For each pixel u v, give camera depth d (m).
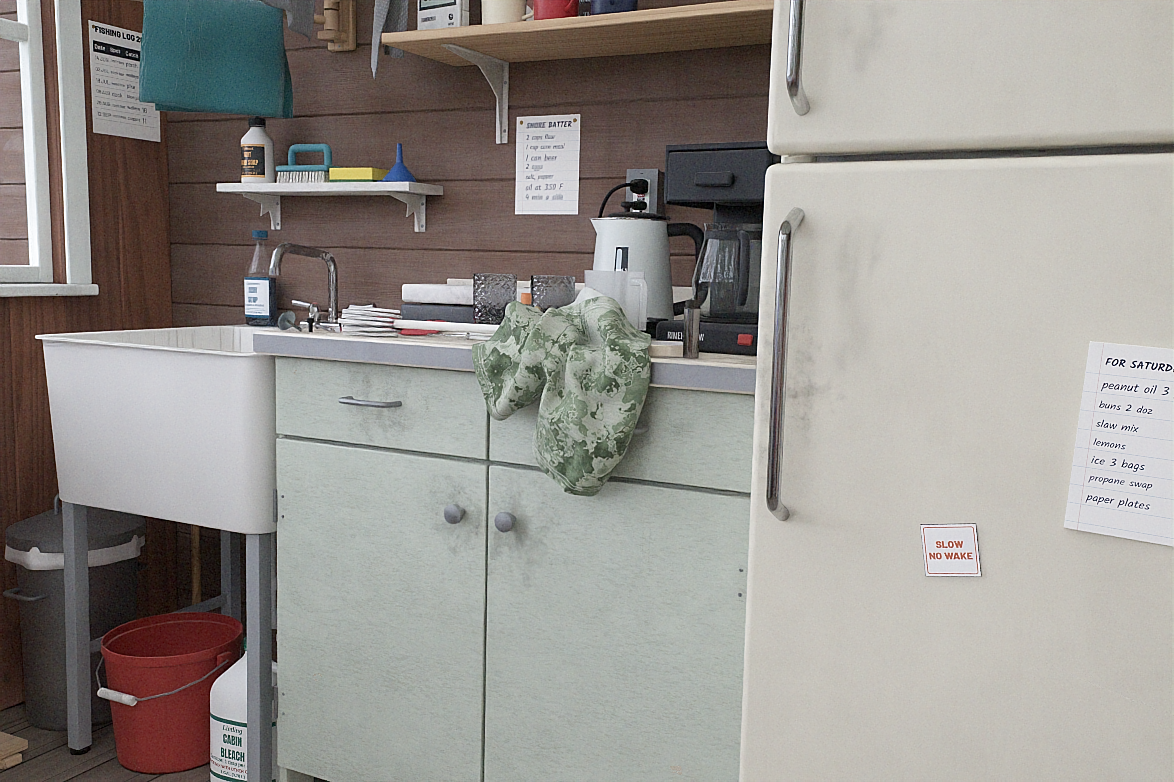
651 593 1.566
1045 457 1.155
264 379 1.881
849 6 1.205
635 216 1.855
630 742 1.606
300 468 1.856
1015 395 1.163
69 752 2.232
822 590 1.283
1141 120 1.086
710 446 1.502
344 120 2.440
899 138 1.194
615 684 1.608
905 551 1.233
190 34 2.229
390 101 2.376
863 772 1.281
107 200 2.554
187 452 1.964
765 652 1.324
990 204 1.157
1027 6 1.123
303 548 1.870
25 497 2.427
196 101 2.254
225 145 2.611
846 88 1.214
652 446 1.543
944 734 1.233
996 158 1.160
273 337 1.813
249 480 1.907
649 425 1.542
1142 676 1.134
